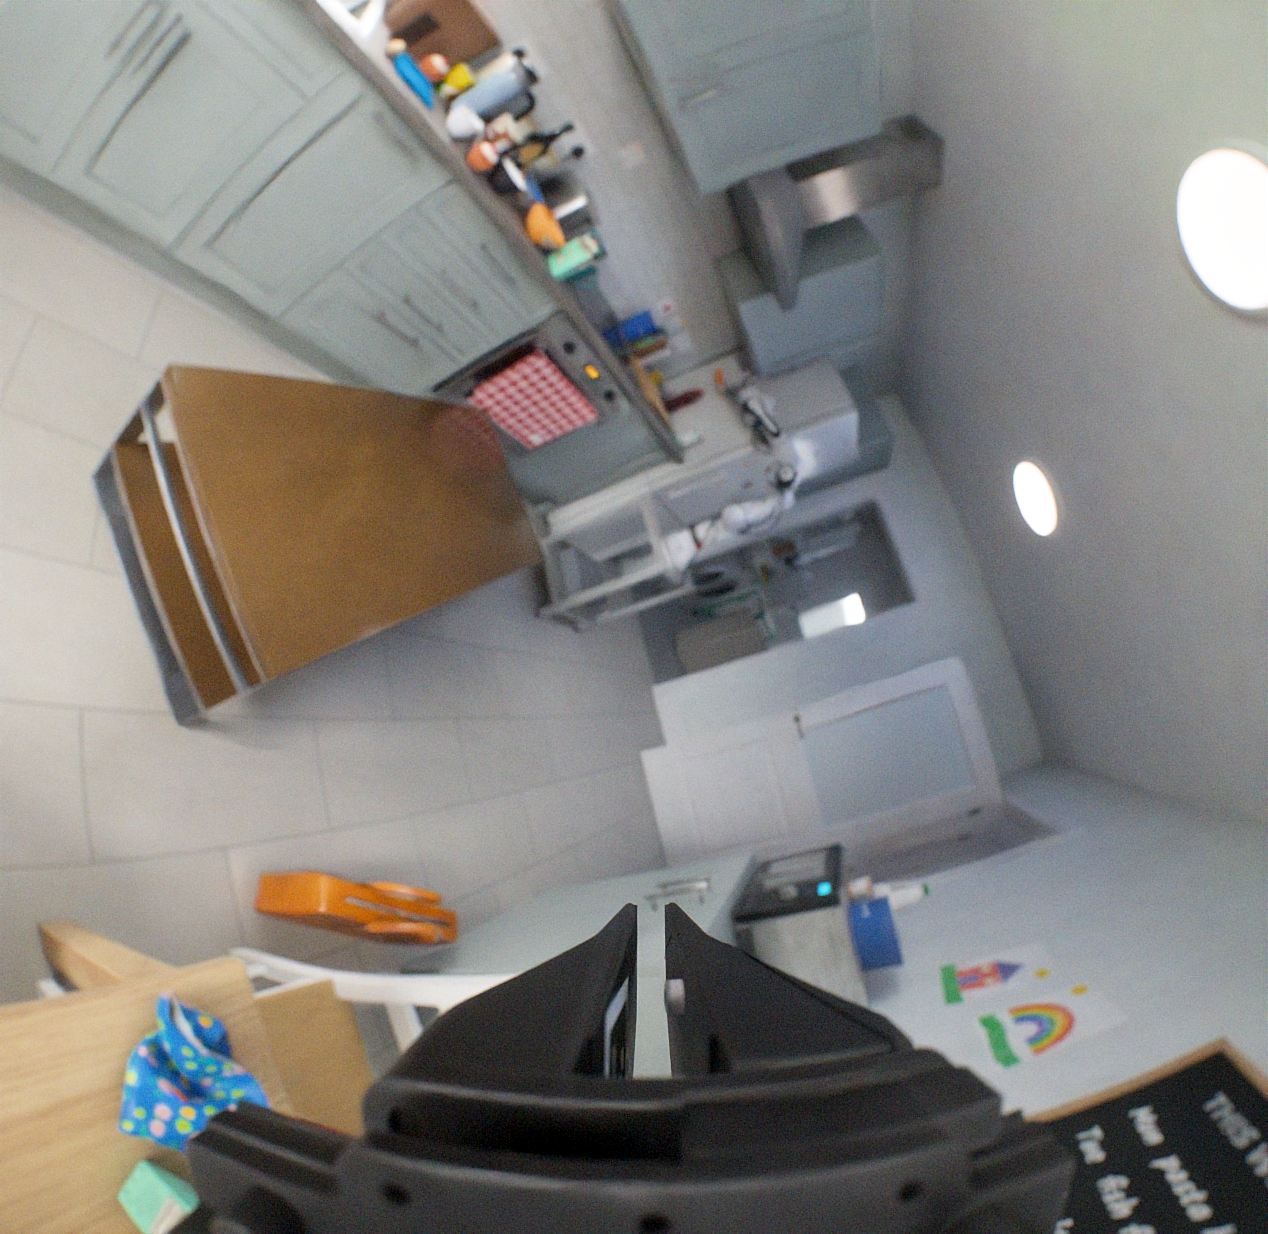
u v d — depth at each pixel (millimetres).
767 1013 54
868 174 1556
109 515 805
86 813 628
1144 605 1436
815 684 3452
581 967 72
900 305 2648
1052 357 1504
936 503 3339
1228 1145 225
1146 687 1524
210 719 958
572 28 1051
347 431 1081
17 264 567
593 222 1518
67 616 695
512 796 1924
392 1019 588
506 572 1584
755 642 4646
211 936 764
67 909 521
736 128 1266
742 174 1434
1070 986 798
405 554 1166
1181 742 1327
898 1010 1020
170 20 400
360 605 985
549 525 3012
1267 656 845
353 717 1365
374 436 1170
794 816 2794
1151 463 1182
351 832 1214
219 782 928
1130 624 1560
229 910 828
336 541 969
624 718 3194
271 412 874
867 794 2687
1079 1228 255
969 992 969
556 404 1924
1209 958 595
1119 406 1241
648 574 2412
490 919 1552
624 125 1434
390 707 1513
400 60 768
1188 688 1250
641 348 2307
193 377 705
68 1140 118
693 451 2752
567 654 2776
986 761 2469
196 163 729
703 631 4811
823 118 1247
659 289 2260
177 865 765
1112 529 1523
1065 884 1262
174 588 831
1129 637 1586
